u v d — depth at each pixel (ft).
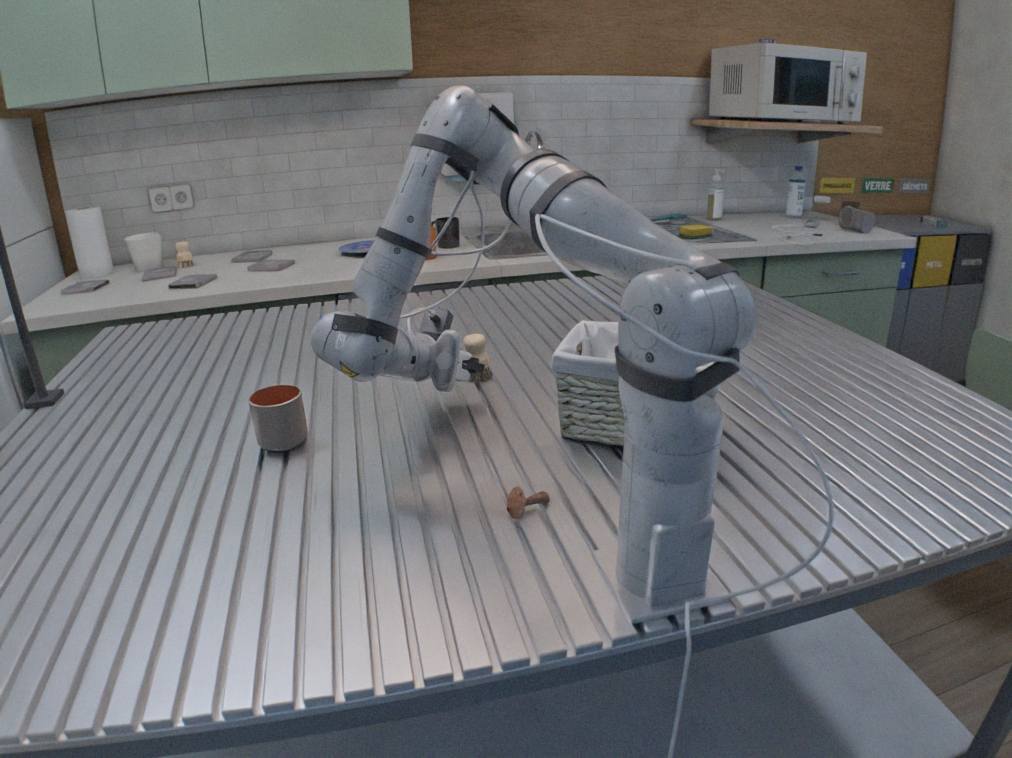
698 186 8.447
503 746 3.865
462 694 1.965
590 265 2.149
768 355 4.125
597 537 2.457
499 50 7.199
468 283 6.259
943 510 2.485
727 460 2.985
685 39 7.646
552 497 2.719
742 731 3.861
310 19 5.677
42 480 2.920
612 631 2.007
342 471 2.960
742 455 2.976
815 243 6.875
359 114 7.085
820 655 4.381
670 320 1.679
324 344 2.607
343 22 5.761
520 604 2.139
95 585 2.229
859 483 2.710
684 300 1.659
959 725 3.692
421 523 2.641
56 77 5.280
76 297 5.738
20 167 5.847
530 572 2.285
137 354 4.531
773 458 2.939
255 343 4.741
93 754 1.735
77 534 2.520
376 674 1.920
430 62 7.073
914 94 8.719
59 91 5.335
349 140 7.171
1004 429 3.087
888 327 7.789
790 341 4.355
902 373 3.799
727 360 1.749
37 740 1.630
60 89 5.331
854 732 3.762
